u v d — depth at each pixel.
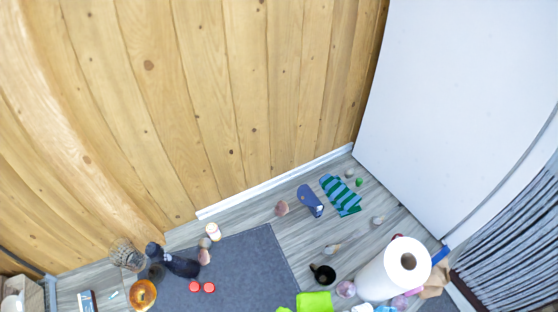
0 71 0.145
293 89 0.592
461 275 1.148
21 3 0.124
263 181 0.794
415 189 0.665
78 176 0.348
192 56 0.395
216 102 0.495
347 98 0.744
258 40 0.447
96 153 0.385
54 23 0.199
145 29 0.310
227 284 0.564
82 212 0.445
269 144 0.689
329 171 0.884
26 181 0.297
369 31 0.588
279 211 0.722
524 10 0.192
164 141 0.480
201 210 0.703
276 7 0.412
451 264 0.562
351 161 0.924
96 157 0.379
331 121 0.780
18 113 0.203
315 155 0.867
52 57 0.230
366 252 0.634
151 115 0.423
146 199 0.553
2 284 0.269
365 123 0.784
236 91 0.504
